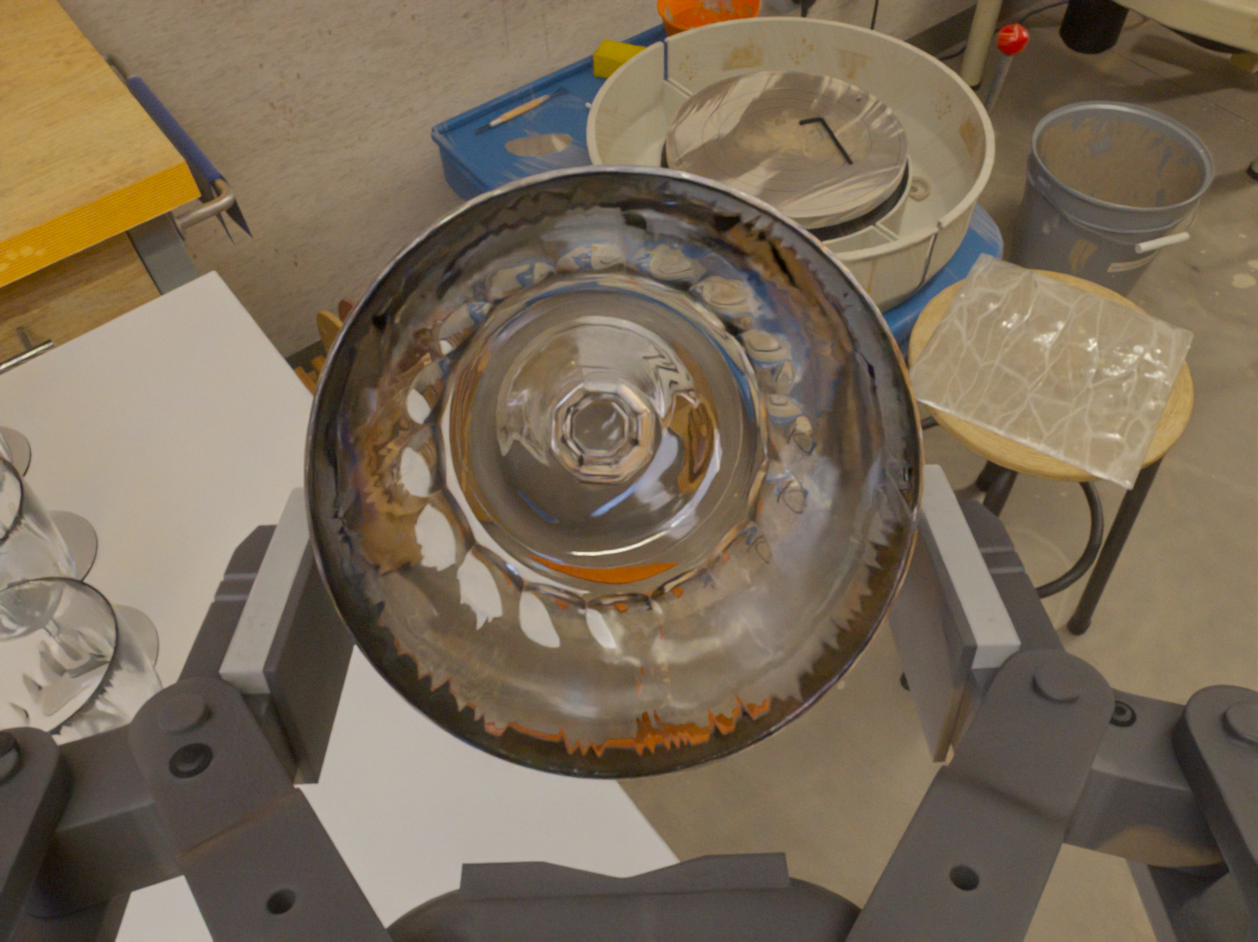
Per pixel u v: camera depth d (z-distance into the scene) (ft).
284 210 4.734
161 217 2.995
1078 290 3.649
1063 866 3.933
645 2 5.285
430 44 4.643
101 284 3.013
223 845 0.289
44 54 3.186
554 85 4.964
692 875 0.302
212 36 3.990
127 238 2.970
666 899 0.293
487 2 4.686
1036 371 3.450
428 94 4.816
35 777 0.329
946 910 0.267
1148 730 0.351
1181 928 0.341
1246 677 4.376
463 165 4.551
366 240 5.160
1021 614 0.398
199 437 2.251
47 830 0.324
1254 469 5.037
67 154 2.857
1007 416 3.336
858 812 4.088
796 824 4.068
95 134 2.910
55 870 0.341
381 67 4.561
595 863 1.674
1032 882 0.272
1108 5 6.514
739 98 4.182
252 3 4.004
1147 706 0.359
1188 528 4.842
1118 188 5.809
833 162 3.909
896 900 0.270
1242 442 5.140
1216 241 6.048
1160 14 5.501
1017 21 7.525
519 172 4.559
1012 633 0.373
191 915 1.642
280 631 0.385
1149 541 4.806
